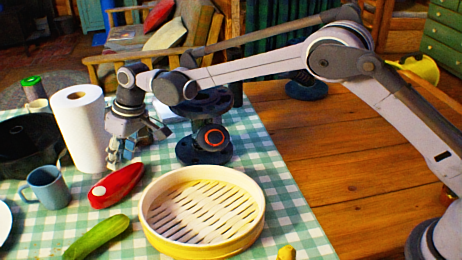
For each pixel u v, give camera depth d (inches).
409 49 140.07
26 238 27.02
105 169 34.91
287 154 37.38
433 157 15.82
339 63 14.57
